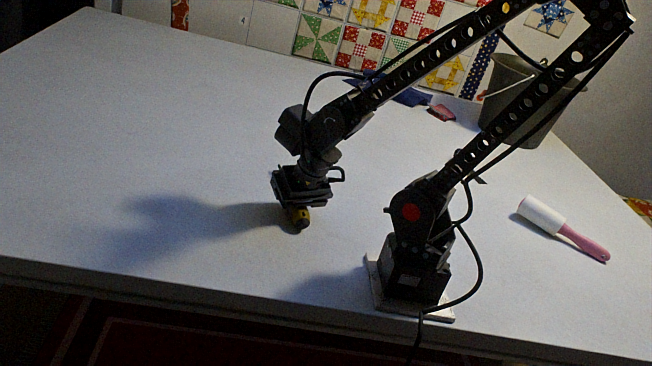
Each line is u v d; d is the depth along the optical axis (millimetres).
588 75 613
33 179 878
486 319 874
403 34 2005
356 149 1340
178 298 771
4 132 978
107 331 1632
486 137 724
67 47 1417
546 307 951
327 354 1787
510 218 1229
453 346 872
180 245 831
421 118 1692
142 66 1443
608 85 2172
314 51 2027
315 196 949
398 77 764
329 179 949
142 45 1589
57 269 733
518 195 1358
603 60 600
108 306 1718
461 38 700
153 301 785
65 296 1710
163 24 1960
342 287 846
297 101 1527
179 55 1600
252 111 1375
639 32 2063
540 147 1756
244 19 1959
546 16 1989
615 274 1128
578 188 1517
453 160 759
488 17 711
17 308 1626
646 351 916
